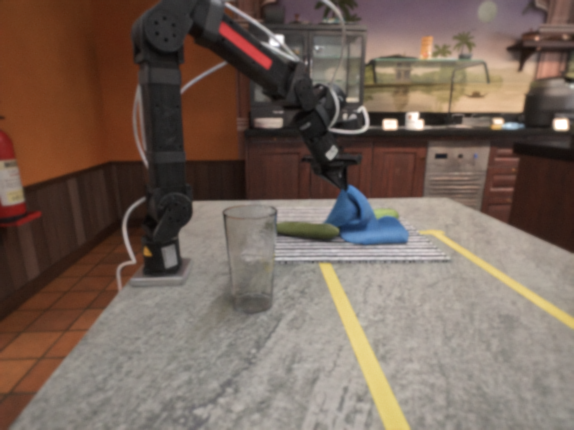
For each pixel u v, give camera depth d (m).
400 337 0.447
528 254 0.714
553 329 0.464
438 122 3.167
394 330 0.462
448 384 0.369
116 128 3.032
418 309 0.512
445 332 0.458
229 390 0.361
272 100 0.694
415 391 0.360
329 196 2.487
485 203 2.573
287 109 0.708
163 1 0.488
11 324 1.763
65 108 2.407
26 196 1.995
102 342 0.438
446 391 0.360
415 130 2.358
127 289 0.571
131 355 0.414
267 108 2.453
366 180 2.471
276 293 0.558
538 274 0.624
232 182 3.218
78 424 0.321
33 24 2.085
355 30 2.358
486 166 2.498
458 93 3.131
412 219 0.954
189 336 0.449
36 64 2.106
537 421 0.325
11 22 1.902
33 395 1.317
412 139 2.401
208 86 2.987
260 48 0.599
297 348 0.426
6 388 1.350
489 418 0.328
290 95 0.646
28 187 2.007
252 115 2.460
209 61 2.936
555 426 0.319
